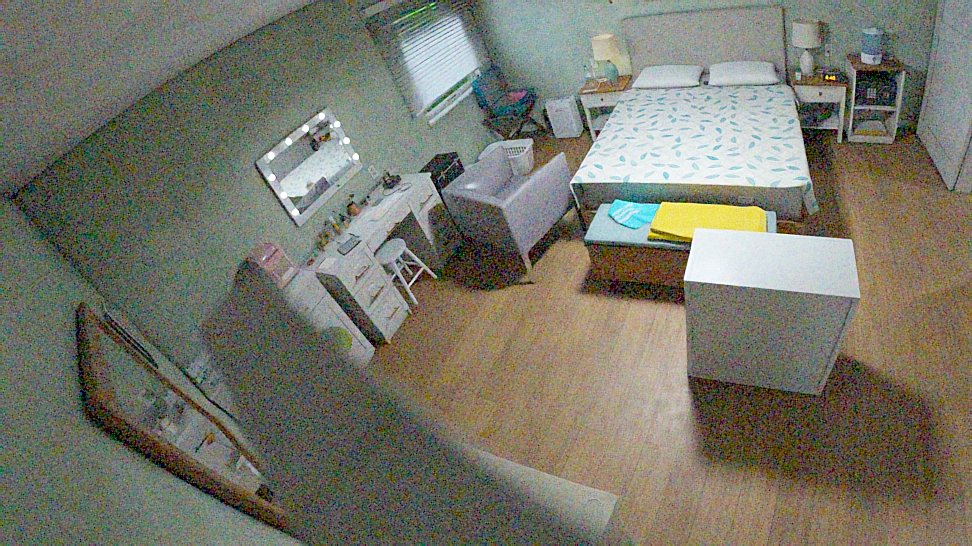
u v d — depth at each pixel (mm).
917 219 2105
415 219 3303
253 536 505
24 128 788
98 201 1728
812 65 2803
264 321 116
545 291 3025
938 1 1969
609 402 2202
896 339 1677
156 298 2079
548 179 2888
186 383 1834
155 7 767
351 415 77
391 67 3468
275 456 75
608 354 2439
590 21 3803
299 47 2714
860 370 1678
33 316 498
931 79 2247
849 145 2916
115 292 1853
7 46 414
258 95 2520
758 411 1806
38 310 549
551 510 52
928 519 1066
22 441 222
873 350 1710
